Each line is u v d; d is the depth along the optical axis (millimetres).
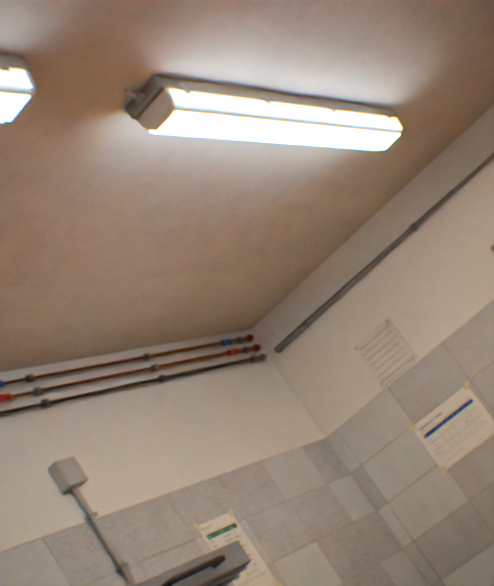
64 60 2501
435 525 4652
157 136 3041
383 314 4700
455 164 4490
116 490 3803
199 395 4462
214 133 2992
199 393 4471
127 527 3726
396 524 4742
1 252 3082
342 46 3227
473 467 4547
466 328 4518
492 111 4396
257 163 3569
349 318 4783
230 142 3330
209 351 4706
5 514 3414
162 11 2561
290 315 4929
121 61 2635
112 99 2752
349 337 4789
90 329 3932
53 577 3383
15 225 3001
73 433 3840
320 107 3387
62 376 3988
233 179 3565
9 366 3790
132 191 3229
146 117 2792
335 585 4271
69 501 3626
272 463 4500
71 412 3900
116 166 3049
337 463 4815
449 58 3753
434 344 4594
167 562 3747
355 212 4522
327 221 4418
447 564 4638
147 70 2734
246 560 3369
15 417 3703
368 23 3200
